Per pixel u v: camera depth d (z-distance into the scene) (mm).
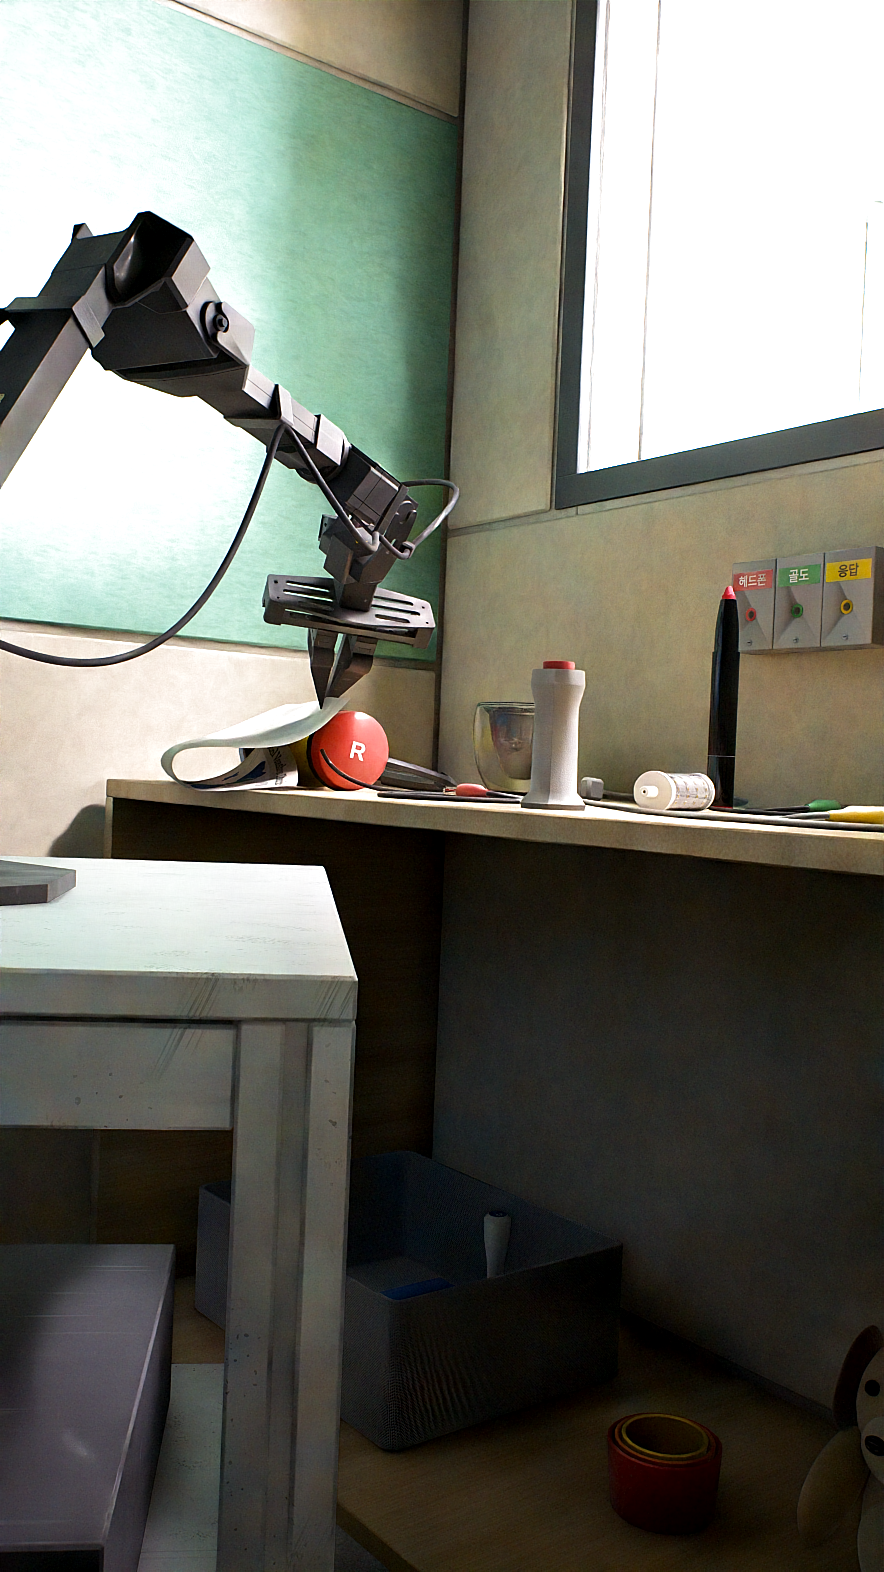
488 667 1540
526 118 1510
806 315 2186
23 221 1293
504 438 1527
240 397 920
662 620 1326
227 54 1416
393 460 1563
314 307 1491
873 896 1128
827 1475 872
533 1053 1463
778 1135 1200
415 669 1602
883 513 1129
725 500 1266
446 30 1586
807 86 2164
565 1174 1418
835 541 1166
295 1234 464
